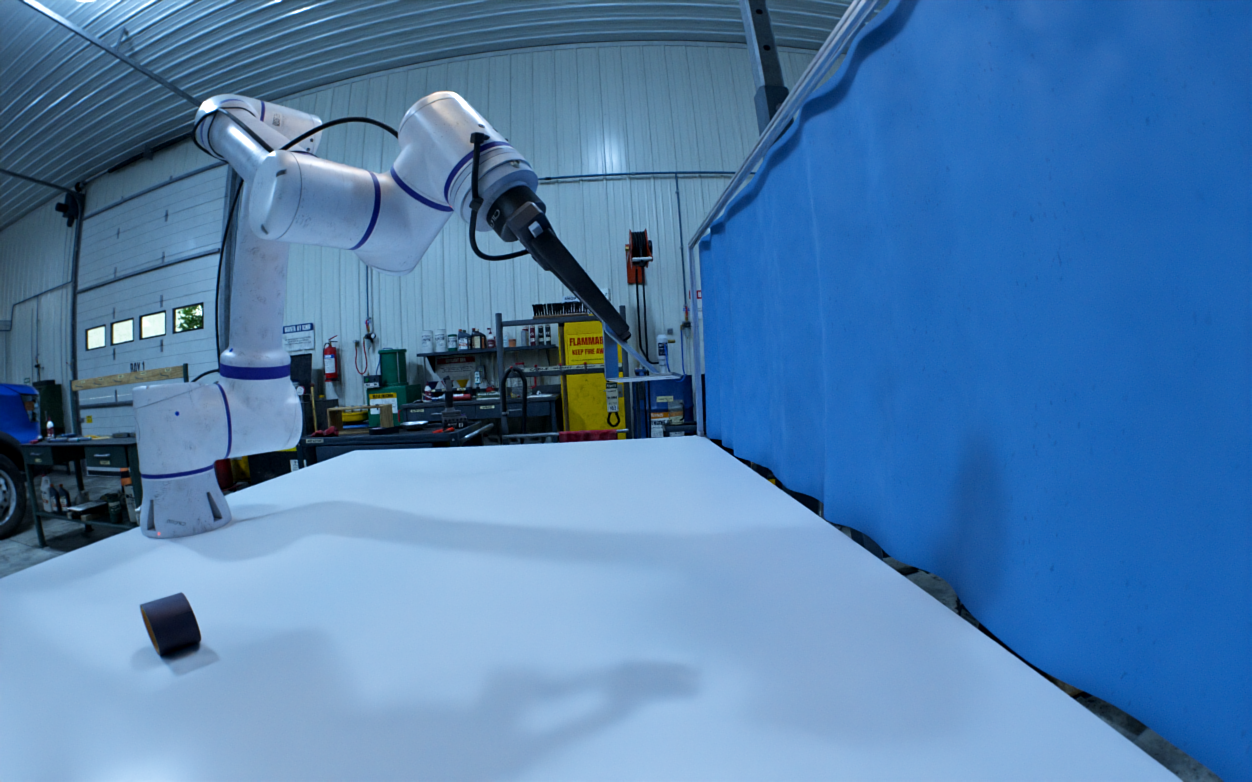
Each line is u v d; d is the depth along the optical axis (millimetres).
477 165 476
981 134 333
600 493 1016
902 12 399
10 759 123
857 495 673
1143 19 134
